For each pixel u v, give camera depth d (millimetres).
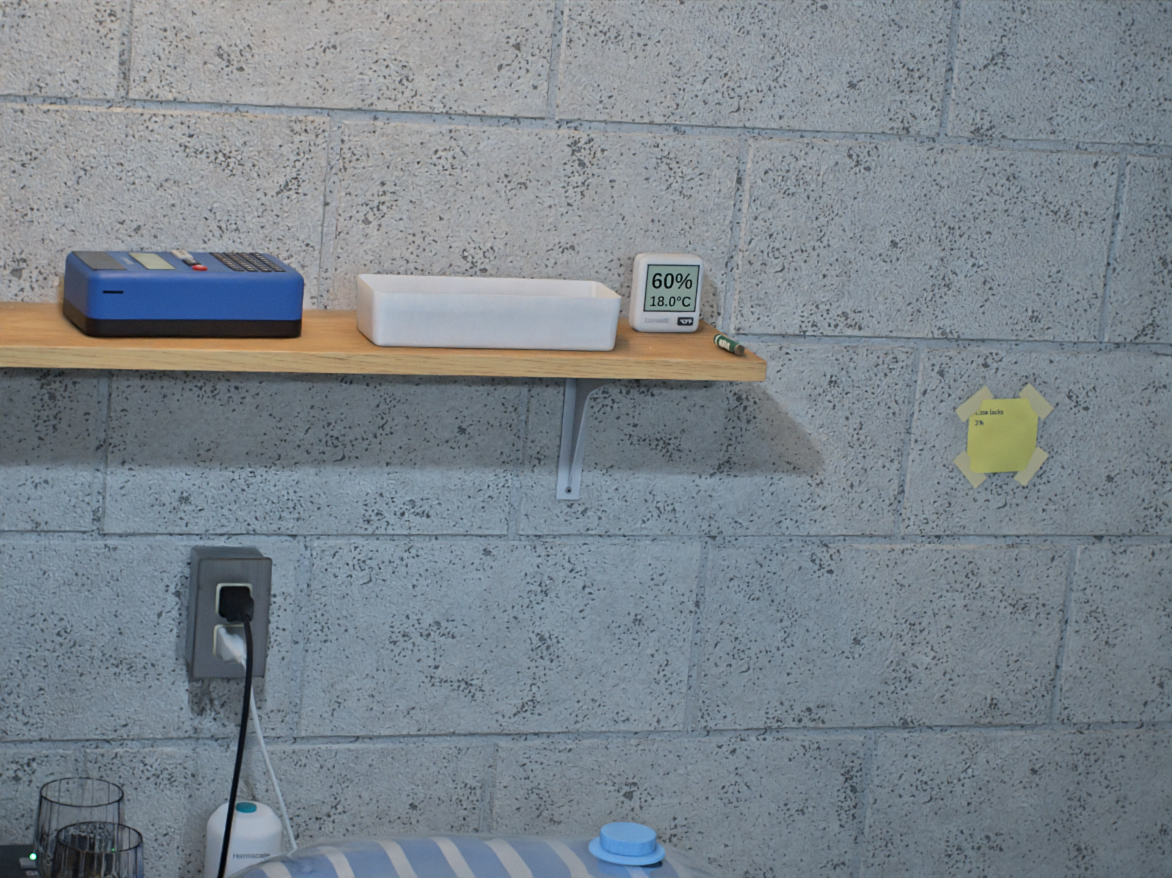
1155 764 3363
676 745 3189
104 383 2930
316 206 2943
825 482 3168
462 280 2916
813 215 3093
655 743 3182
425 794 3122
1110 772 3349
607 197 3027
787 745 3226
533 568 3097
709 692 3185
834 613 3205
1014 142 3143
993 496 3228
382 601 3059
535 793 3156
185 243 2915
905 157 3106
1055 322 3199
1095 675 3316
